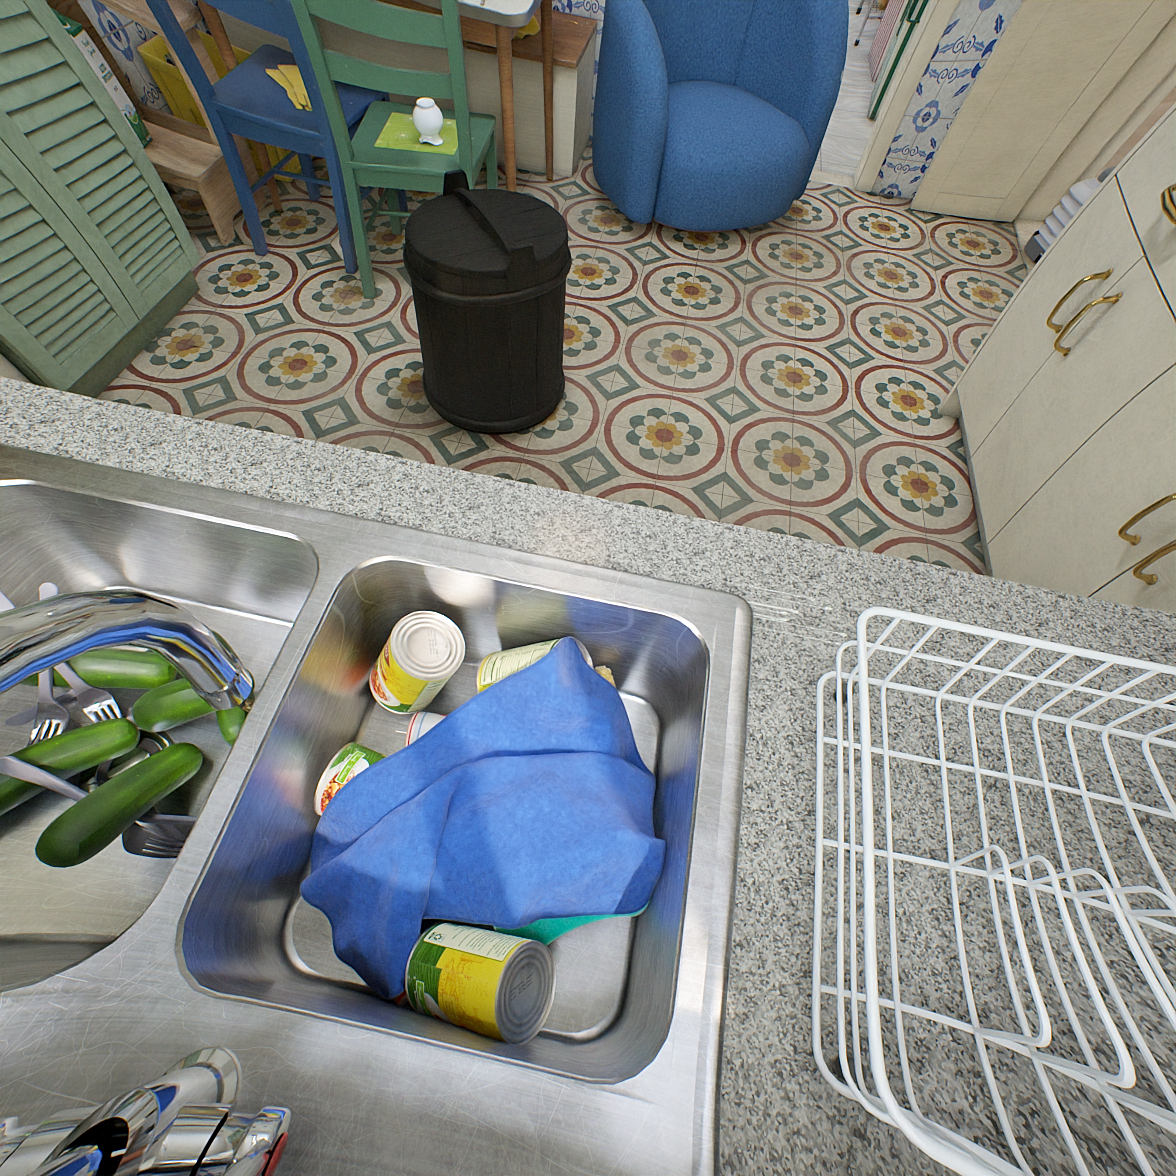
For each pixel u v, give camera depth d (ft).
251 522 2.145
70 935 1.970
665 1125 1.377
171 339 6.983
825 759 1.861
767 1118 1.405
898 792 1.823
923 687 2.012
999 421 5.914
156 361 6.777
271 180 8.171
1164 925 1.637
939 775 1.859
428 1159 1.327
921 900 1.668
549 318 5.776
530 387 6.211
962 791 1.838
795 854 1.711
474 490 2.303
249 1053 1.393
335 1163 1.322
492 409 6.272
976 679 2.042
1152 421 4.172
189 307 7.301
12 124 5.486
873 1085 1.453
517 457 6.407
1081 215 5.466
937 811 1.801
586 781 2.092
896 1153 1.408
